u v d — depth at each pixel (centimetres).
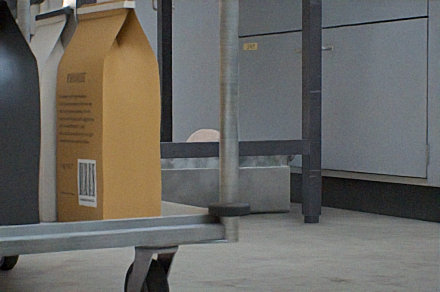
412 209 282.1
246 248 225.6
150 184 142.9
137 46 142.6
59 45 153.2
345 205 307.8
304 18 271.8
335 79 298.8
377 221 276.9
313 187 272.1
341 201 309.5
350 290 174.5
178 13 379.8
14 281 184.0
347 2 293.1
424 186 277.8
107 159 138.8
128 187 140.8
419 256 213.2
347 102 294.2
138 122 141.3
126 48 142.9
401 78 273.9
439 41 261.1
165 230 131.8
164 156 250.9
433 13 262.8
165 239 131.8
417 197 280.3
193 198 291.6
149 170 142.7
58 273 192.7
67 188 146.1
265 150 264.6
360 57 288.6
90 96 139.8
